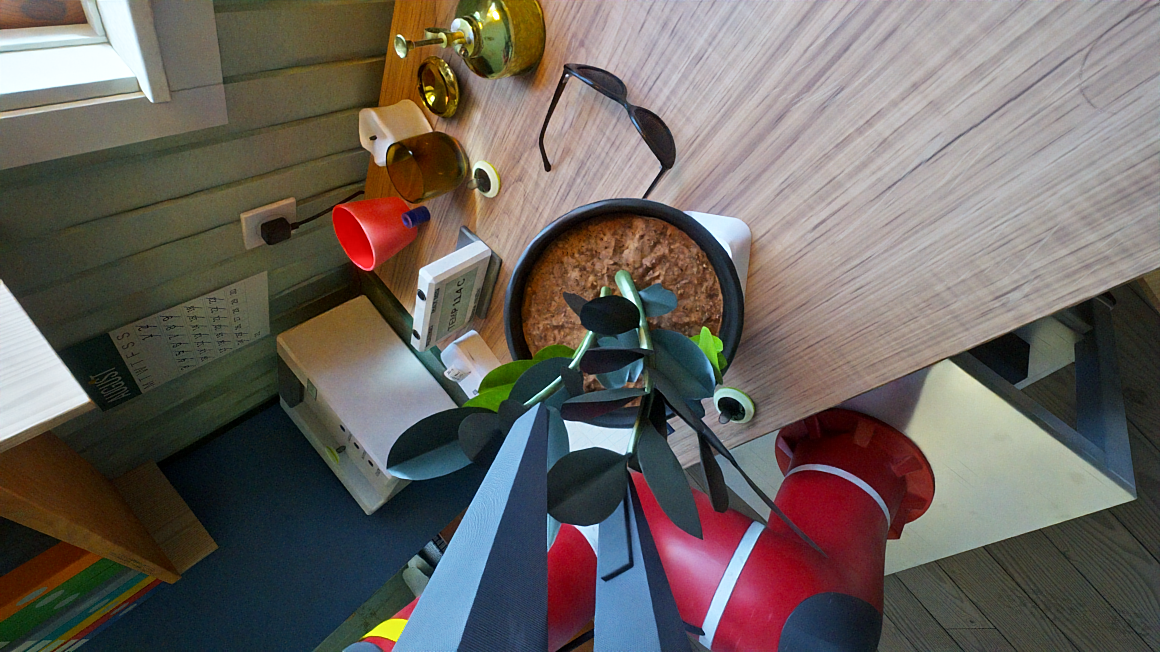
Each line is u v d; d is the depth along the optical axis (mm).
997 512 636
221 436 1270
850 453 673
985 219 355
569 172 572
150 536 1071
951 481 654
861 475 649
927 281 397
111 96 500
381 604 3344
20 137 468
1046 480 582
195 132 596
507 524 94
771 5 375
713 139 450
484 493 113
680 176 487
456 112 641
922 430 646
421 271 646
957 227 368
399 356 1045
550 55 515
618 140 512
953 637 1445
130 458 1098
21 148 476
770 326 504
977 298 381
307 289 1058
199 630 1085
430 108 632
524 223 660
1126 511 1026
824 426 723
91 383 805
